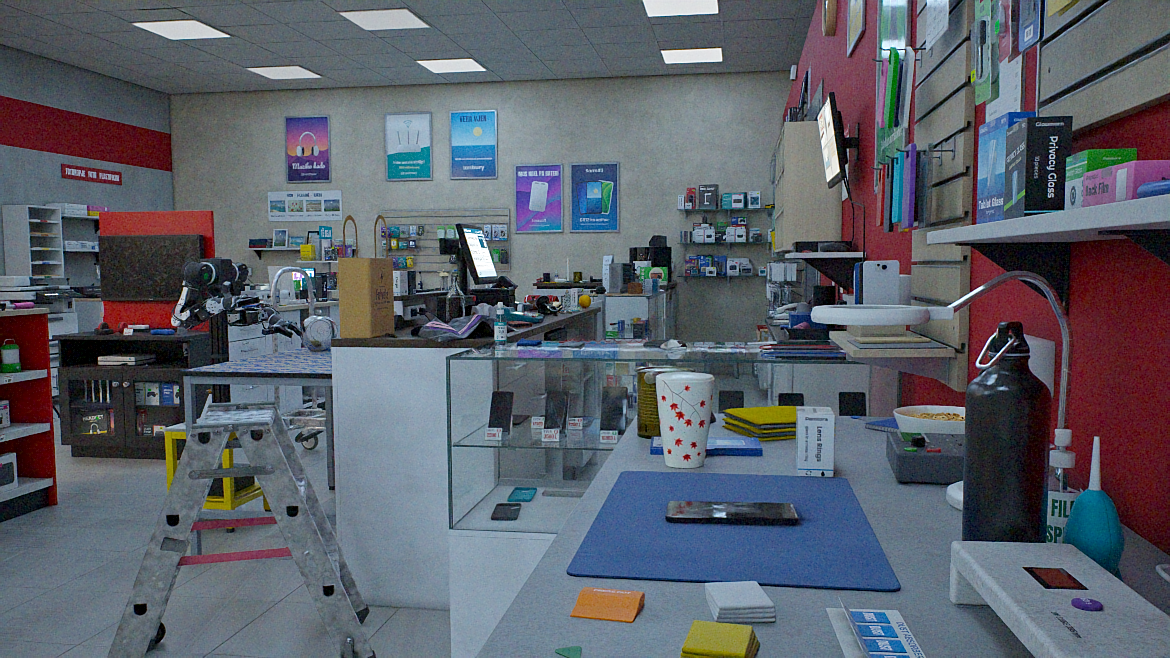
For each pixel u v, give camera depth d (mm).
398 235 10400
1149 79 986
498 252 10203
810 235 4109
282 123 10633
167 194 10809
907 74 2077
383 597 3291
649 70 9673
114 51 8675
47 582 3565
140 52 8712
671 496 1214
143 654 2548
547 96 10120
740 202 9573
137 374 5733
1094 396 1183
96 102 9604
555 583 895
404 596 3278
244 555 2633
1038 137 1092
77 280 9347
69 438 5844
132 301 6128
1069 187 966
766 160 9802
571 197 10153
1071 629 629
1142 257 1045
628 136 10014
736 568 927
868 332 2085
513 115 10197
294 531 2634
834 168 3489
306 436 5899
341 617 2689
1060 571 745
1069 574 738
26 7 7184
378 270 3310
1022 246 1290
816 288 4165
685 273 9770
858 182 3536
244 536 4154
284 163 10668
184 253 5958
